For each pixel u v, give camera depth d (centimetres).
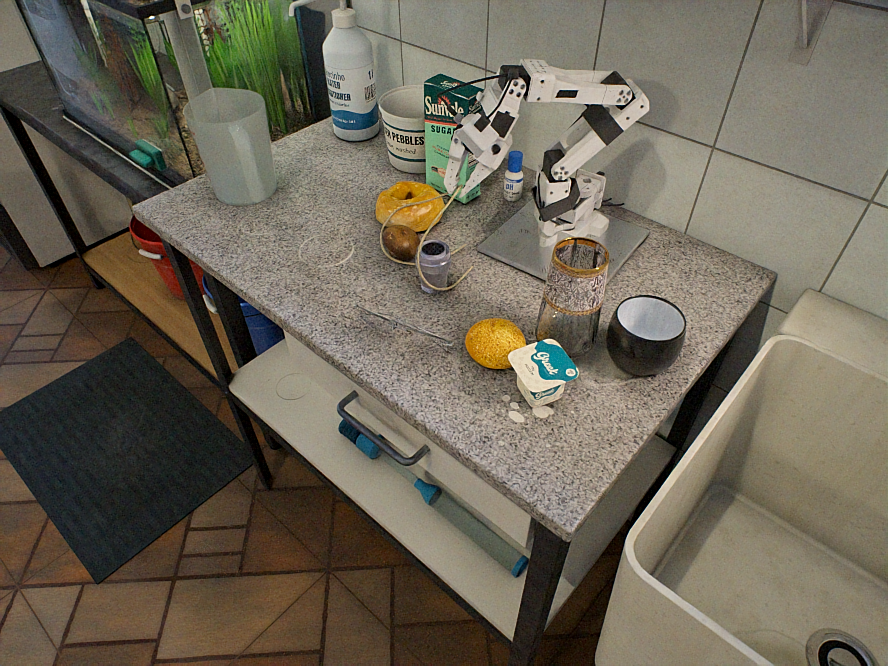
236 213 97.4
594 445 65.9
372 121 112.2
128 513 154.0
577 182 87.5
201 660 130.2
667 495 62.9
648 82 84.5
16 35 180.6
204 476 161.3
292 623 135.4
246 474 162.3
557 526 59.9
